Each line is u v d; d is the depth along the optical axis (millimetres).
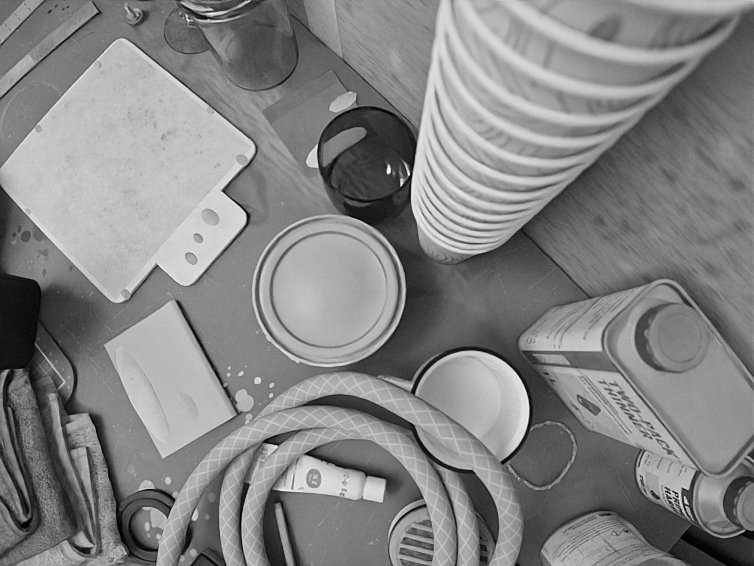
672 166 219
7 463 332
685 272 275
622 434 320
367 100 425
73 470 360
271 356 398
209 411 388
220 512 366
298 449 365
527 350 382
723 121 176
